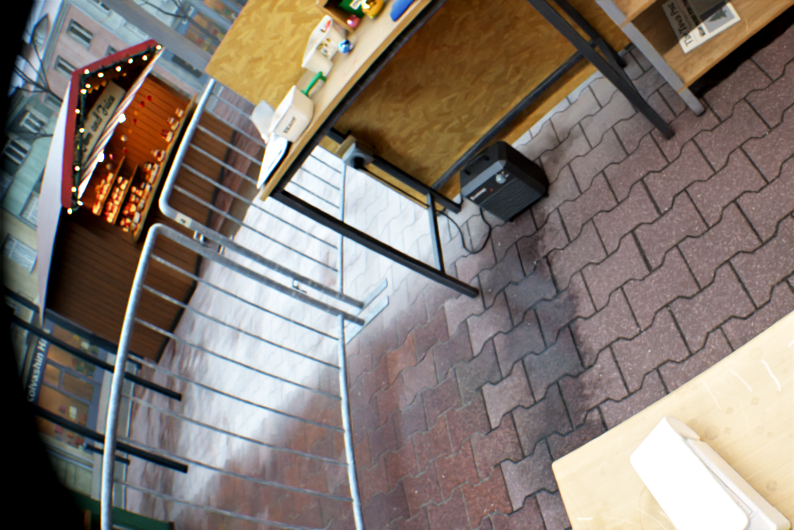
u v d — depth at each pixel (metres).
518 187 1.839
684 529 0.272
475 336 1.848
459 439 1.685
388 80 1.769
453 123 1.989
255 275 1.901
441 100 1.903
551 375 1.587
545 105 2.077
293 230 3.433
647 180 1.704
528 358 1.667
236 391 3.098
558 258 1.778
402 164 2.029
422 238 2.312
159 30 1.276
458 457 1.654
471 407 1.717
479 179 1.794
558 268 1.759
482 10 1.720
